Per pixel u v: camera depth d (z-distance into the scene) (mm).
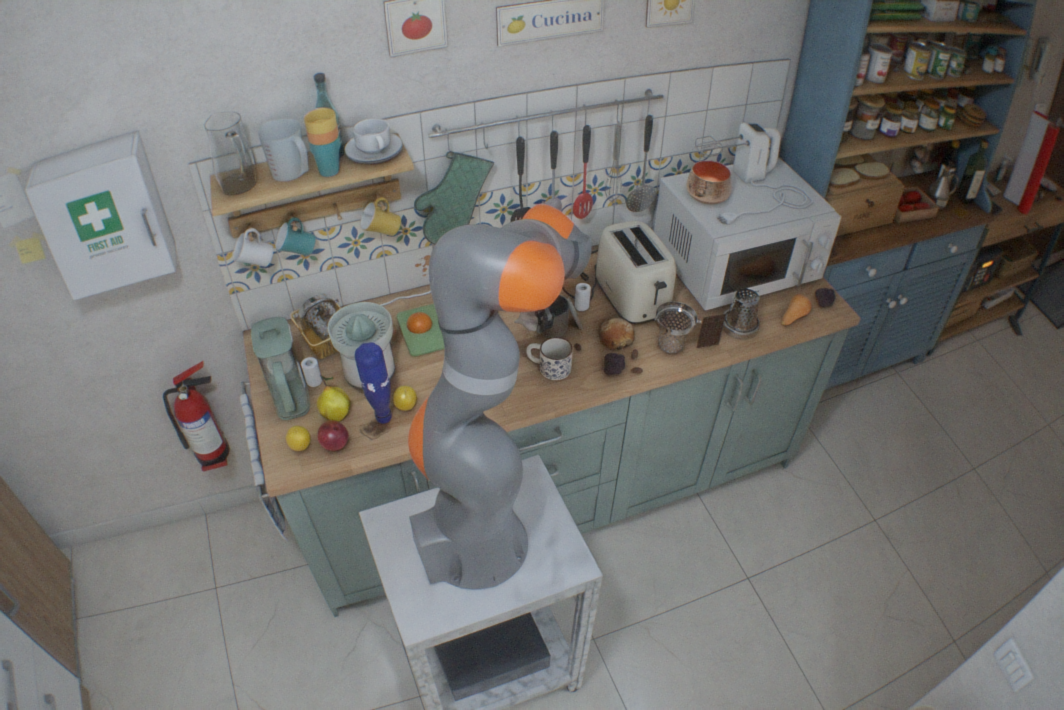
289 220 1977
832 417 3090
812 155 2354
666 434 2368
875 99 2257
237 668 2322
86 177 1597
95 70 1555
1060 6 2486
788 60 2259
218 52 1659
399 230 2205
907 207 2598
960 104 2564
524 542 1747
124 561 2585
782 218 2196
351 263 2223
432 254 1278
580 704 2269
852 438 3009
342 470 1894
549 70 2025
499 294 1237
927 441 2984
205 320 2177
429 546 1617
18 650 1757
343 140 1942
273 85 1773
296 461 1911
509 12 1854
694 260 2267
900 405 3129
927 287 2839
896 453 2947
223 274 2081
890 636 2376
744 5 2075
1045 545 2568
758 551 2654
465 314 1297
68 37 1468
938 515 2721
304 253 2029
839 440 3004
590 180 2328
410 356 2173
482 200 2238
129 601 2468
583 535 2719
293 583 2565
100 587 2497
